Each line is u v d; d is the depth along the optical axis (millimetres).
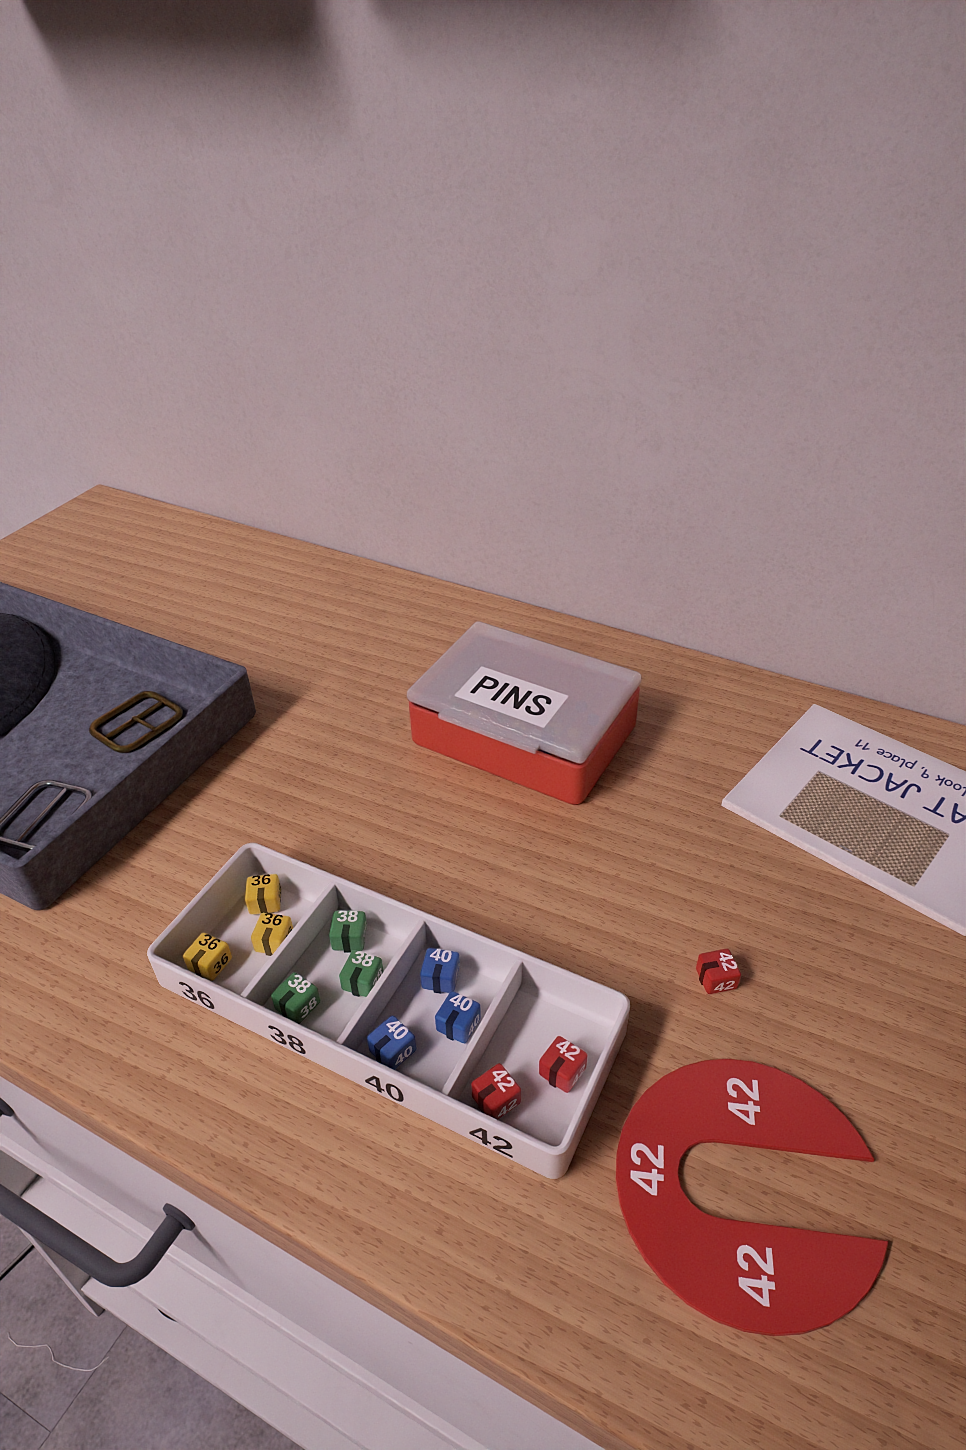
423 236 535
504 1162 365
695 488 548
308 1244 345
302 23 497
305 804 512
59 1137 501
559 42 446
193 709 566
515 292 529
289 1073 394
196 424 709
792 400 493
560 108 463
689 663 601
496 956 417
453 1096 372
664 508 565
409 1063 394
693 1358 316
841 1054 397
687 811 504
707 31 416
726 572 571
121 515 758
